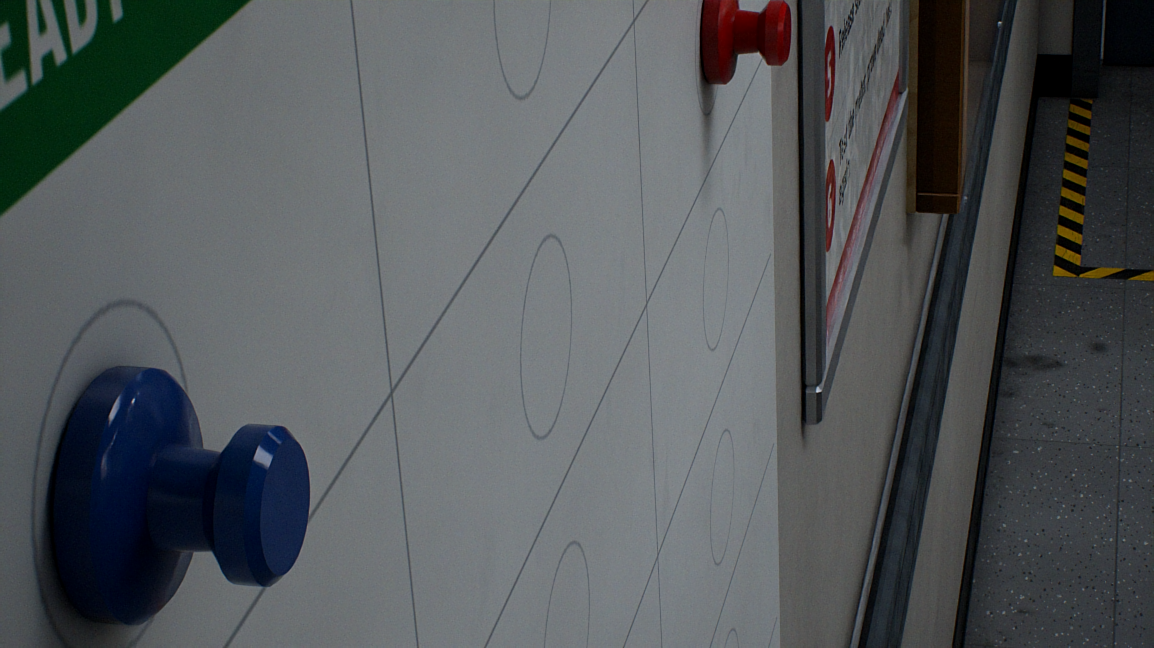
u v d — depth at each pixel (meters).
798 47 1.207
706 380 0.907
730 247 0.948
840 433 1.514
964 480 3.066
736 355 0.979
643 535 0.795
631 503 0.771
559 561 0.670
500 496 0.599
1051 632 3.174
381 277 0.489
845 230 1.421
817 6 1.193
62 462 0.338
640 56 0.745
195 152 0.386
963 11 1.836
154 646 0.380
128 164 0.359
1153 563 3.323
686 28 0.823
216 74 0.393
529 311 0.618
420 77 0.509
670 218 0.813
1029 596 3.261
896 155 1.808
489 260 0.575
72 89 0.339
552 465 0.655
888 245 1.782
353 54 0.463
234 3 0.399
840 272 1.407
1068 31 5.052
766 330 1.064
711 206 0.896
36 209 0.329
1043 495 3.518
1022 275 4.259
